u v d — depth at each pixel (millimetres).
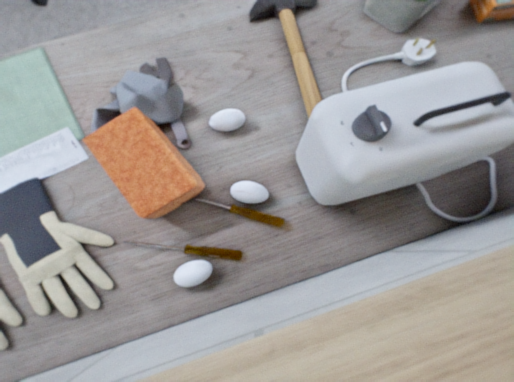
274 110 604
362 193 452
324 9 652
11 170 577
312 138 412
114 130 505
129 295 531
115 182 487
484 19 635
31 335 517
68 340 516
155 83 602
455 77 371
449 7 653
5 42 1667
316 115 382
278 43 635
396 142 353
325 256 544
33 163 580
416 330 151
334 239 550
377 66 624
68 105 603
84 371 400
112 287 534
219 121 559
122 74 621
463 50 631
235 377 170
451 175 575
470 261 244
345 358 147
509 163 580
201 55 630
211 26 644
